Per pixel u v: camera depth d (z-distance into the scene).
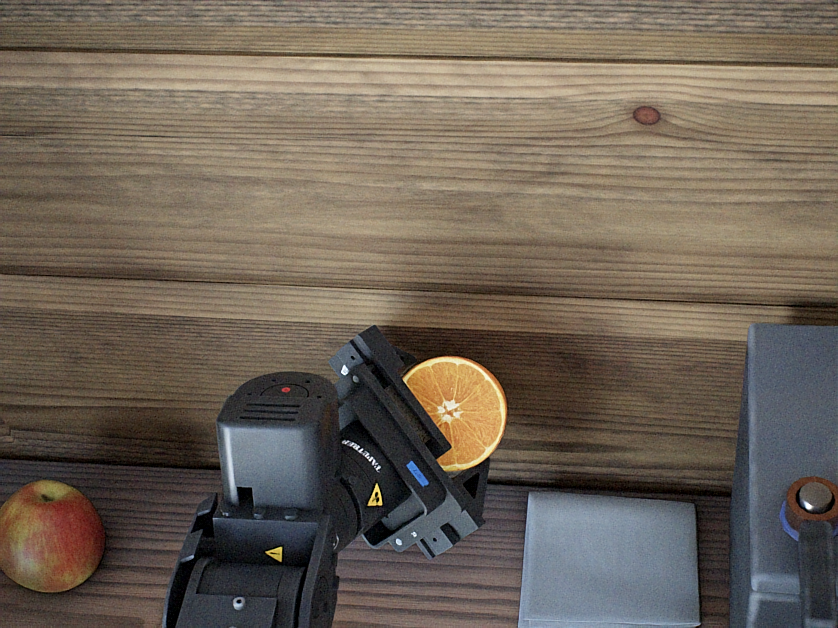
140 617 1.055
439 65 0.857
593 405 1.042
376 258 0.963
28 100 0.901
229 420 0.828
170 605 0.808
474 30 0.829
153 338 1.046
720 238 0.916
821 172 0.870
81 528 1.043
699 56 0.833
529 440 1.078
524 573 1.054
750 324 0.973
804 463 0.860
